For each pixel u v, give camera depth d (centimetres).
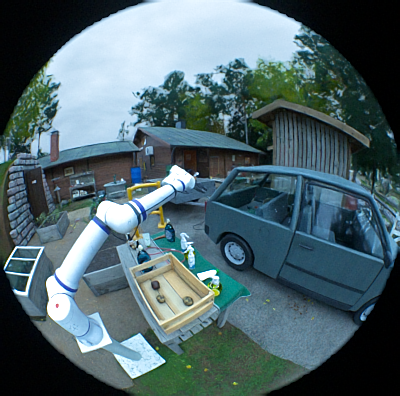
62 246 187.9
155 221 336.5
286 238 109.7
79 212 385.2
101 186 647.3
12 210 93.4
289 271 108.5
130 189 225.6
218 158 849.4
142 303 58.8
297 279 100.3
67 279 35.5
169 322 39.6
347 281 51.7
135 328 85.0
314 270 85.0
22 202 148.6
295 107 201.0
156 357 56.0
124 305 111.2
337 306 52.4
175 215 372.3
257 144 1700.6
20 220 126.2
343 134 163.0
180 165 693.9
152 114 1454.3
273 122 288.2
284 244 112.0
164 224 313.5
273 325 82.4
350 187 62.6
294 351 41.3
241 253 167.4
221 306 58.9
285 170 116.0
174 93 1631.4
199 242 249.4
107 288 121.6
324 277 74.5
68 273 37.1
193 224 320.3
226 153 862.5
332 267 69.1
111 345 34.0
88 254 48.3
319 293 76.5
